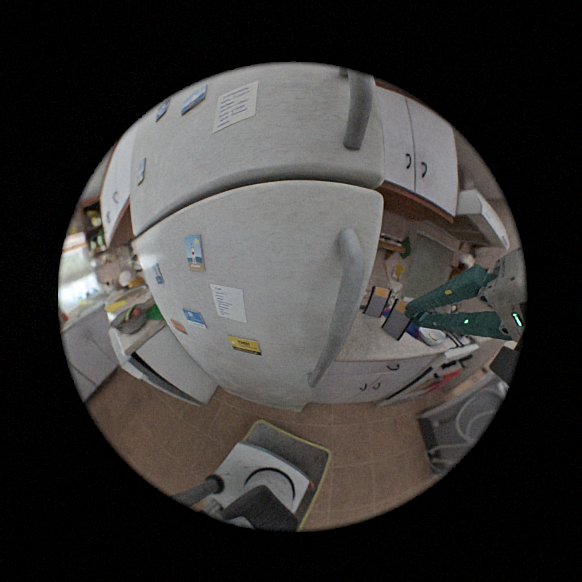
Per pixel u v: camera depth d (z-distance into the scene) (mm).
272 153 78
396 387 487
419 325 209
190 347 376
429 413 314
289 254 140
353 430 511
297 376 296
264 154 79
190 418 462
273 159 82
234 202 113
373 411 614
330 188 94
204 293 197
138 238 156
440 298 99
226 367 373
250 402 738
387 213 510
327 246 128
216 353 324
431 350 266
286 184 99
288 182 98
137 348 233
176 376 417
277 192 104
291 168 89
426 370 351
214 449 323
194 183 97
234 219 125
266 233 131
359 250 90
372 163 66
